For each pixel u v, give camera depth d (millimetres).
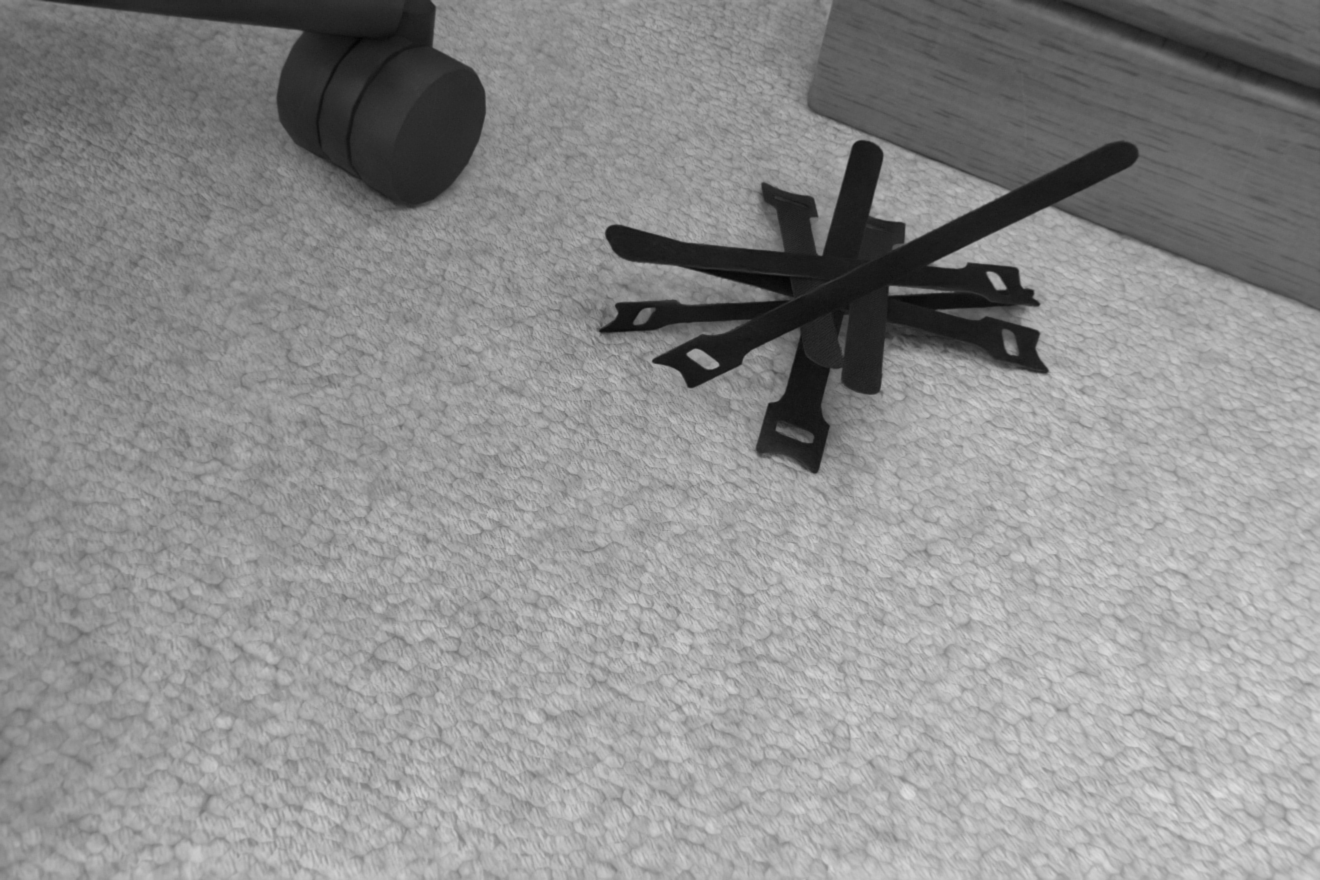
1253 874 458
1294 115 622
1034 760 473
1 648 447
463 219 614
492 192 629
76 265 562
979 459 562
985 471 558
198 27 678
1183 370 615
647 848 432
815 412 558
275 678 453
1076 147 662
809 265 581
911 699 482
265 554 484
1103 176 489
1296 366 627
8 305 543
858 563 518
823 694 478
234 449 512
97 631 455
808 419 556
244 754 434
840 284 524
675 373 570
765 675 480
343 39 594
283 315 560
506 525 507
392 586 482
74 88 634
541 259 604
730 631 490
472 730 450
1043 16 643
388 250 594
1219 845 463
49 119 618
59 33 658
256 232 590
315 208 605
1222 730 493
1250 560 547
